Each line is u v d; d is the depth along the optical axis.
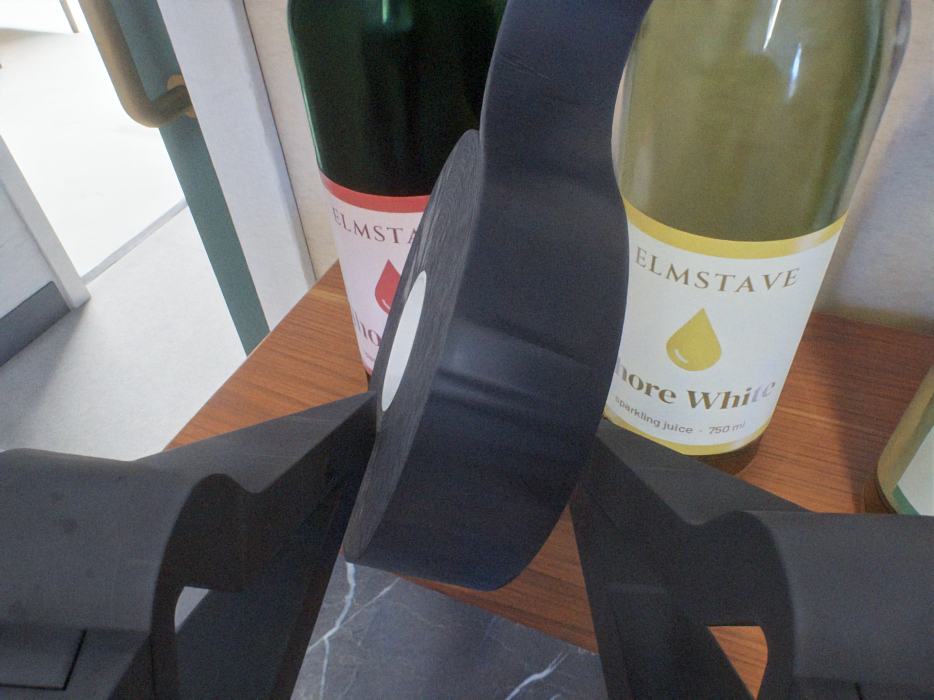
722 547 0.067
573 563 0.272
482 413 0.095
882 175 0.328
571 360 0.097
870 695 0.054
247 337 0.720
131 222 2.102
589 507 0.111
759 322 0.223
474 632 0.252
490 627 0.253
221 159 0.481
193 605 0.266
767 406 0.261
